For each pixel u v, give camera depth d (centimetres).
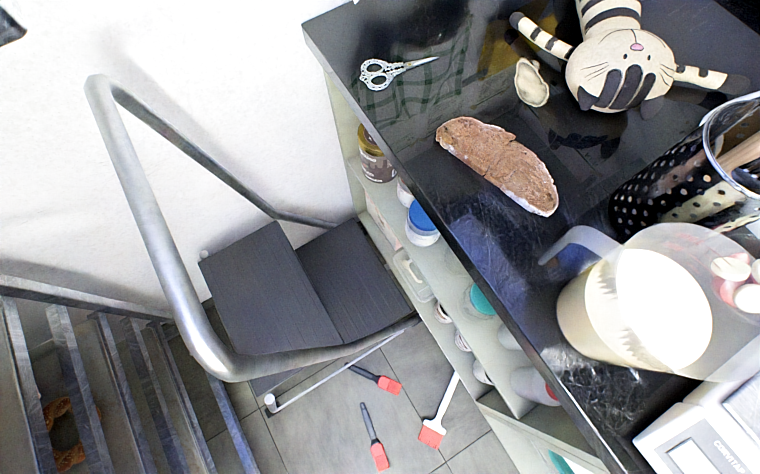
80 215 65.7
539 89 51.2
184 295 31.6
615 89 43.5
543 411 69.7
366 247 113.2
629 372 38.6
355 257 112.3
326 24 56.6
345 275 110.5
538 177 45.3
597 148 47.8
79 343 79.5
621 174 46.4
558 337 40.0
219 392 107.9
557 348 39.6
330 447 116.3
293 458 115.5
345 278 110.2
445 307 81.2
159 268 32.4
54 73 44.9
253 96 64.3
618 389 38.1
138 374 87.0
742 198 29.8
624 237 42.9
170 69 52.3
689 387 37.9
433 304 118.9
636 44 42.4
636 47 42.3
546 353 39.5
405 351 125.5
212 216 87.6
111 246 77.2
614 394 37.9
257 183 86.2
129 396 75.0
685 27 54.3
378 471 112.9
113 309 82.3
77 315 92.0
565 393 38.4
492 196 45.9
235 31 52.8
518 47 53.9
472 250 43.6
